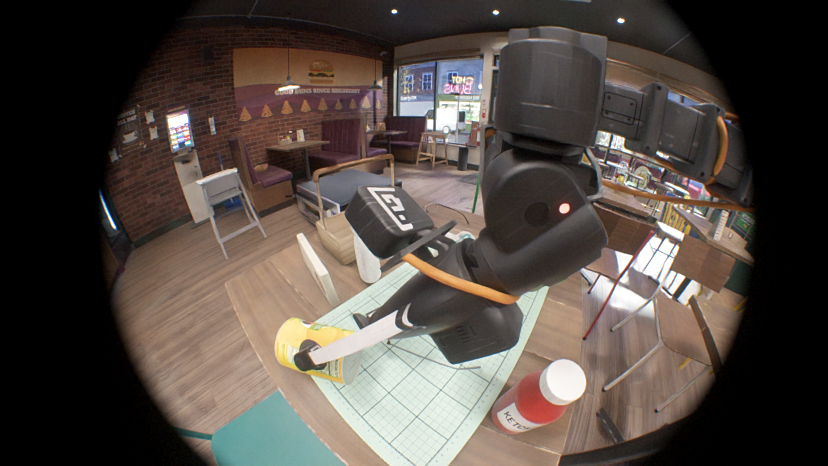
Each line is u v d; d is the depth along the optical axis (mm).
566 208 74
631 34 1314
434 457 145
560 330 303
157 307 739
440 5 2006
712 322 197
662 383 522
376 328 121
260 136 2622
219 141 2068
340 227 545
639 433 360
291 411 335
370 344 121
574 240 76
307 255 348
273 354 240
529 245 86
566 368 128
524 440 156
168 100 1163
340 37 2947
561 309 346
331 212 1670
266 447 228
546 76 52
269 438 252
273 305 325
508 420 152
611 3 965
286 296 350
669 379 518
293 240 1770
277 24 1864
